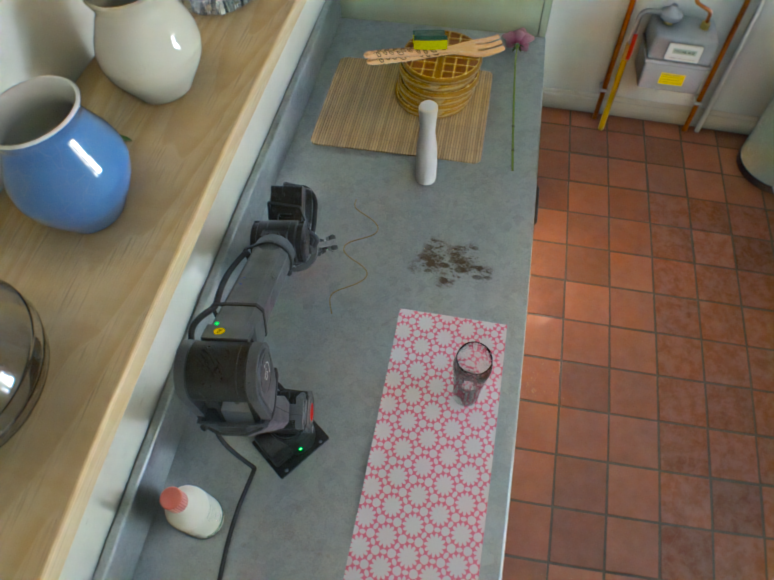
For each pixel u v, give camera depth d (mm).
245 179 1117
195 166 524
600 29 2210
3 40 493
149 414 874
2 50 494
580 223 2233
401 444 933
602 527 1657
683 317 2005
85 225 459
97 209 448
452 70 1234
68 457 387
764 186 2272
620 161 2393
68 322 444
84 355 428
